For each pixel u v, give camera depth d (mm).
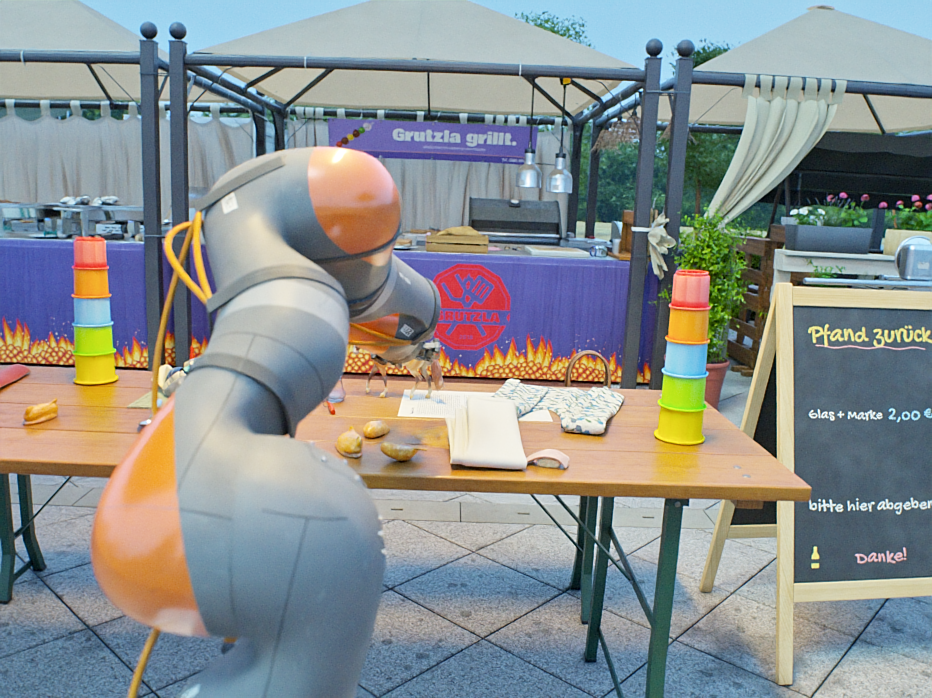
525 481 1325
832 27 5692
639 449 1514
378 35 5235
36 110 12081
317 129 7791
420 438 1528
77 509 2974
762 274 5915
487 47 5130
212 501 593
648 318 5368
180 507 592
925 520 2111
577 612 2387
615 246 5571
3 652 2025
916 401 2125
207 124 7757
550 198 7982
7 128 7759
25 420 1497
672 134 4847
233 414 672
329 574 607
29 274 5152
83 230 5162
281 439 662
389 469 1346
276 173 866
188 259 5101
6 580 2271
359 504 643
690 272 1561
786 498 1339
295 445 655
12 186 7871
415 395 1859
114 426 1515
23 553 2588
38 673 1945
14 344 5237
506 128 7752
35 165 7920
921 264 3881
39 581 2410
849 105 7282
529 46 5165
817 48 5342
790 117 4804
